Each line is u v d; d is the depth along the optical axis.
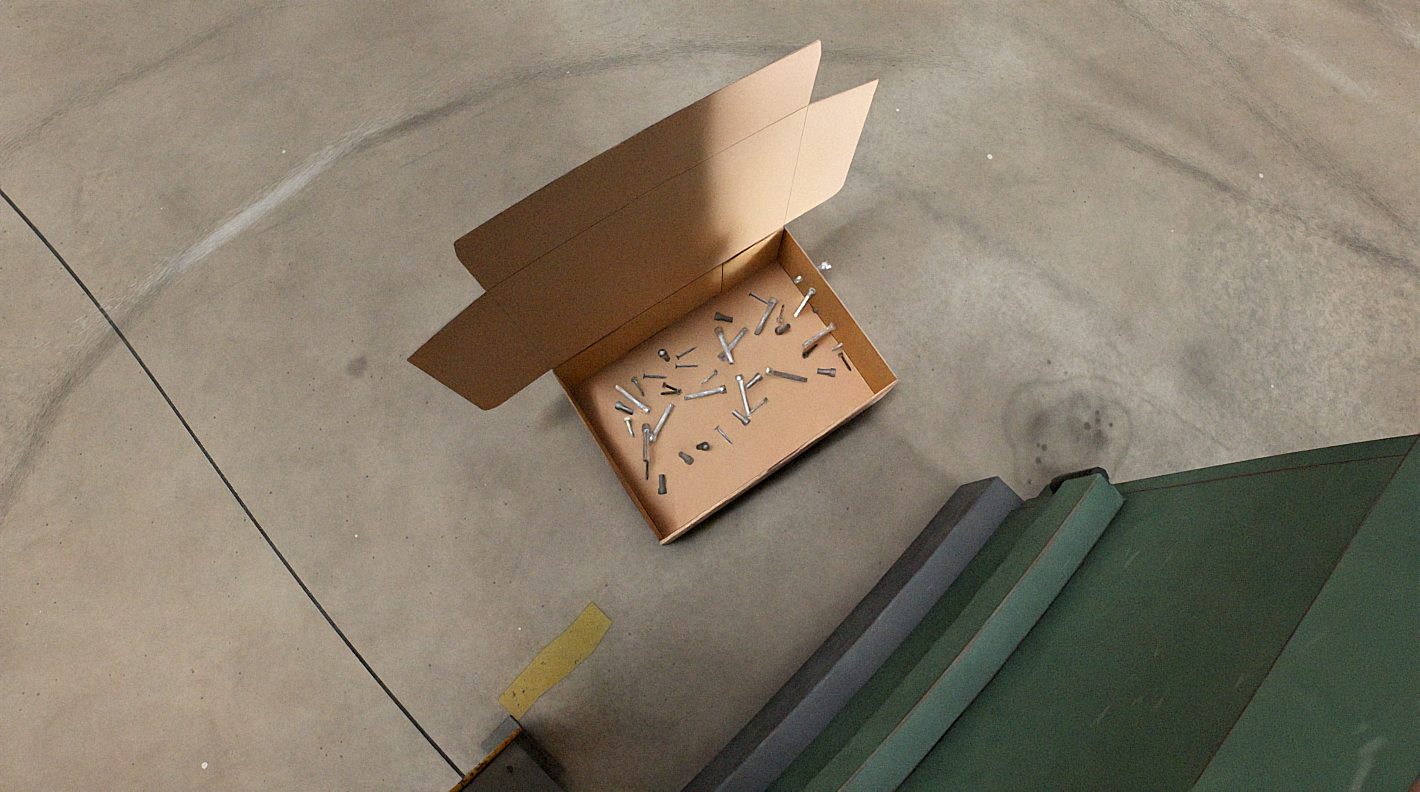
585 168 0.466
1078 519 0.488
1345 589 0.213
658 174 0.539
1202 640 0.302
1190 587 0.342
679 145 0.517
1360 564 0.216
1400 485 0.227
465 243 0.454
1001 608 0.472
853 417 0.864
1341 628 0.203
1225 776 0.198
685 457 0.832
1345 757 0.173
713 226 0.697
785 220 0.804
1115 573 0.427
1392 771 0.162
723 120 0.521
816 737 0.666
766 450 0.856
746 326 0.891
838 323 0.848
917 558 0.753
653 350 0.880
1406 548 0.206
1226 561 0.330
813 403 0.871
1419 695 0.171
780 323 0.890
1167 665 0.310
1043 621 0.465
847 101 0.619
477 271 0.498
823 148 0.684
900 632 0.697
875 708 0.603
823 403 0.871
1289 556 0.291
